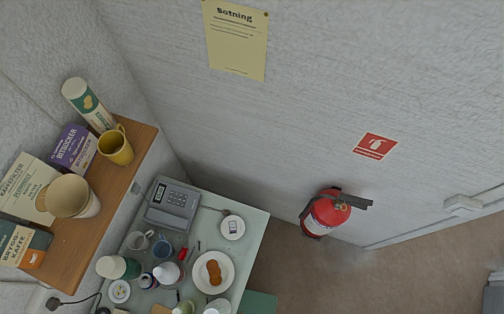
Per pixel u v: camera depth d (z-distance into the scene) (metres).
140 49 0.795
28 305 0.757
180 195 1.265
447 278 1.883
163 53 0.778
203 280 1.169
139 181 1.232
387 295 1.840
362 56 0.566
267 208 1.879
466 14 0.417
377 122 0.733
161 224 1.209
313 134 0.891
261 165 1.258
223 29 0.626
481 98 0.546
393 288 1.857
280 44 0.613
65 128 0.701
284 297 1.827
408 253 1.948
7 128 0.563
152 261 1.198
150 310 1.122
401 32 0.489
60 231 0.691
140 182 1.244
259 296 1.410
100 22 0.722
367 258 1.932
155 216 1.179
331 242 1.970
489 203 0.880
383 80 0.602
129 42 0.782
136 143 0.791
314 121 0.827
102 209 0.717
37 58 0.580
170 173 1.547
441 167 0.807
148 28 0.704
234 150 1.212
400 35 0.495
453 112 0.608
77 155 0.698
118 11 0.681
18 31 0.516
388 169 0.922
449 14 0.428
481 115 0.584
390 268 1.908
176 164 1.590
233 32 0.625
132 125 0.813
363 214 1.375
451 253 1.950
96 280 1.119
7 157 0.583
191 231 1.252
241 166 1.353
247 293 1.414
